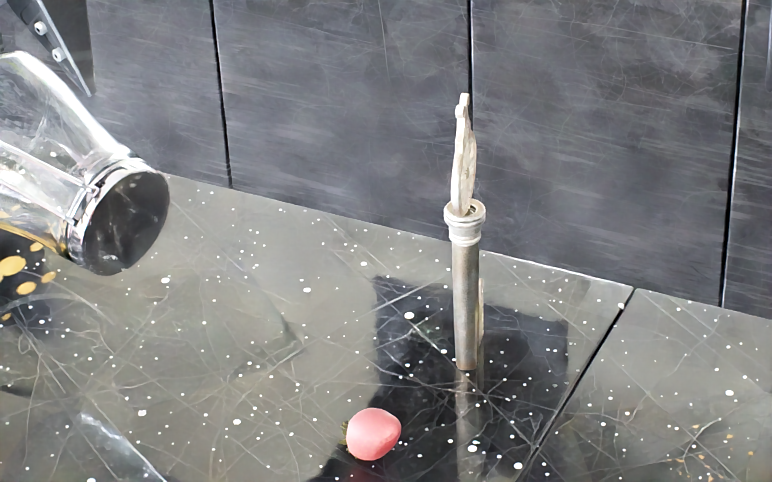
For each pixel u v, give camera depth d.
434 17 2.157
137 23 2.382
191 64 2.378
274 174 2.418
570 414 0.818
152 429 0.822
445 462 0.795
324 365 0.856
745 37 1.977
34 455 0.810
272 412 0.829
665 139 2.100
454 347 0.864
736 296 2.176
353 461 0.798
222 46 2.336
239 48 2.324
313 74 2.291
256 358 0.863
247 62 2.331
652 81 2.065
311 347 0.868
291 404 0.833
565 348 0.859
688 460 0.788
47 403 0.841
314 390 0.841
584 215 2.216
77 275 0.927
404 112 2.258
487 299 0.895
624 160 2.144
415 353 0.861
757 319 0.871
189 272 0.925
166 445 0.813
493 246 2.311
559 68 2.114
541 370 0.846
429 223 2.339
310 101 2.318
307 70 2.292
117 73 2.449
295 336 0.876
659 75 2.056
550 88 2.136
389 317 0.886
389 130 2.285
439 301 0.895
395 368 0.852
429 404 0.829
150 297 0.908
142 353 0.870
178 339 0.878
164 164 2.503
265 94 2.347
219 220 0.964
